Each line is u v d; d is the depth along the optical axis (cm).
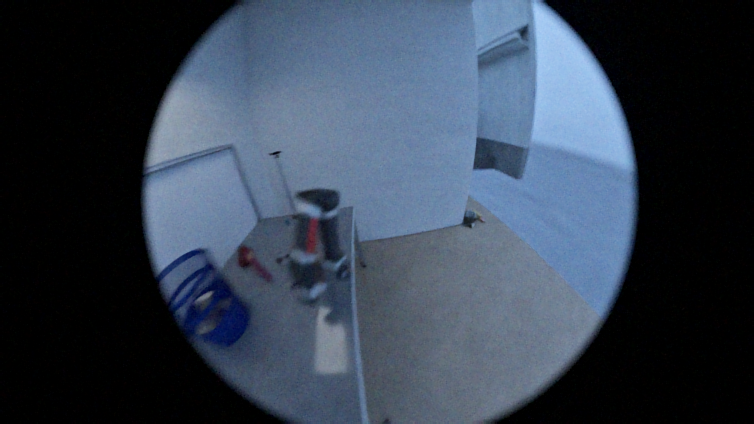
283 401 13.1
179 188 30.7
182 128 31.4
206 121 46.3
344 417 13.0
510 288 95.1
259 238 76.5
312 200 36.2
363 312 96.4
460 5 66.3
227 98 59.0
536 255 117.4
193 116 36.5
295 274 32.8
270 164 114.2
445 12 71.1
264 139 102.6
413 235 178.7
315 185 133.1
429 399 38.5
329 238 45.7
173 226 26.2
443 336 74.4
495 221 185.1
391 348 70.5
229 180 66.3
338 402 16.3
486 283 106.6
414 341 74.0
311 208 36.5
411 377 51.9
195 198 39.9
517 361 43.8
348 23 70.7
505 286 98.5
